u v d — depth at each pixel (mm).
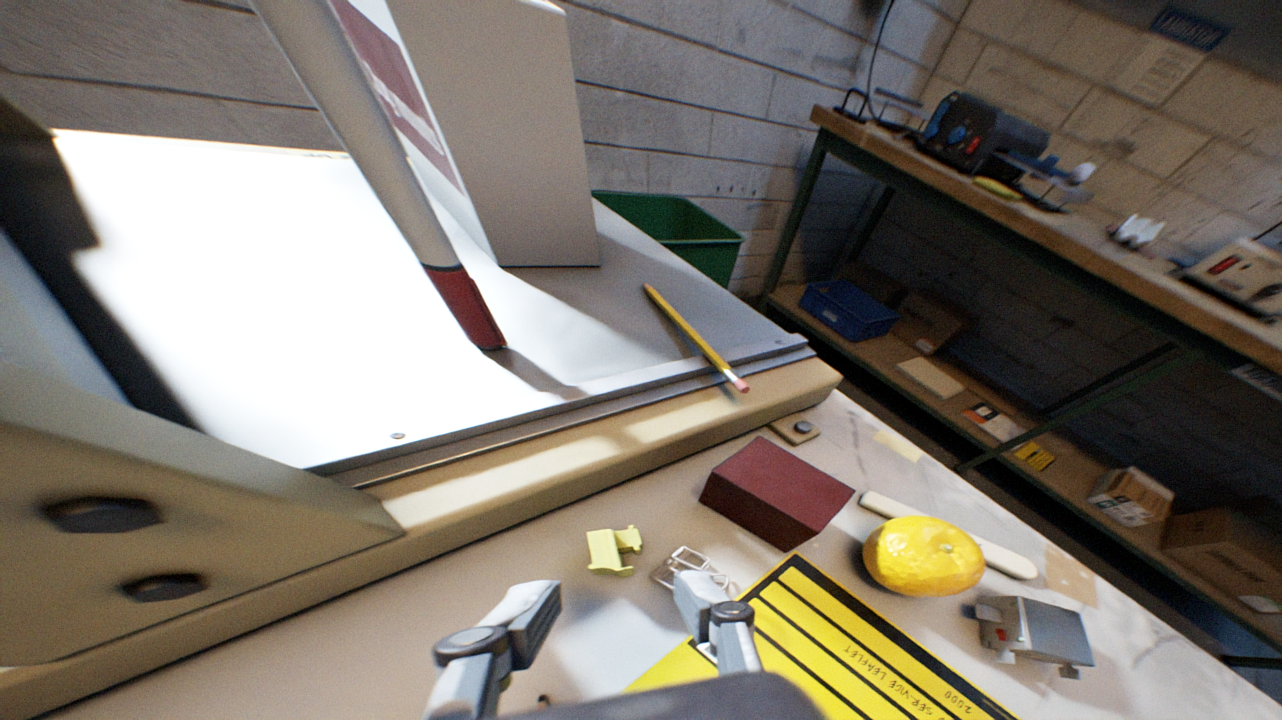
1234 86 909
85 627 87
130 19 476
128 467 64
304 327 163
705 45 828
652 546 193
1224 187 1009
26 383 60
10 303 97
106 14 466
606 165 923
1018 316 1511
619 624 168
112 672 106
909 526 189
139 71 508
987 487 1540
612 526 194
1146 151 1052
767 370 243
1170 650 250
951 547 182
